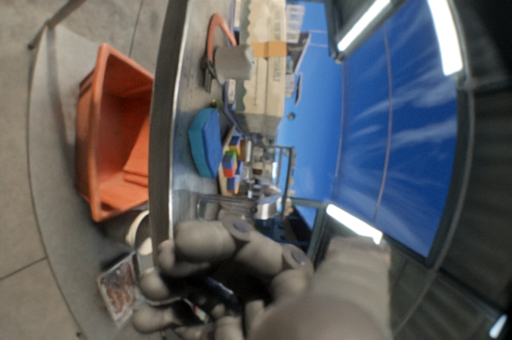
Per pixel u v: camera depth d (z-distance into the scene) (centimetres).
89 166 42.5
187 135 20.7
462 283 48.3
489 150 39.2
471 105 42.2
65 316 59.4
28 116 32.2
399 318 98.0
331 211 254.6
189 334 5.7
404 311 97.5
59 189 47.8
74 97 46.7
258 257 5.2
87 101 43.9
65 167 49.4
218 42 25.9
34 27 29.4
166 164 18.0
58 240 47.5
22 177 43.8
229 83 35.1
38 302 46.3
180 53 15.3
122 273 80.3
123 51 81.5
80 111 46.9
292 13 630.0
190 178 23.6
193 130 19.9
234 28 31.4
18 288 38.4
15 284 37.5
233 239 5.3
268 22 29.9
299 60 990.0
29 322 38.9
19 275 40.2
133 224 67.5
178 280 6.1
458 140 59.4
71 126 48.8
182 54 15.6
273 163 1430.9
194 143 21.4
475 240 47.6
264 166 1455.9
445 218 70.8
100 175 66.8
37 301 46.0
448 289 60.4
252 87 34.5
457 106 55.4
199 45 18.9
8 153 36.7
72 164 52.3
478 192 49.3
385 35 122.4
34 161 37.0
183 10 13.9
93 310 61.1
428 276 72.8
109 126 67.2
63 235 49.9
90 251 63.3
